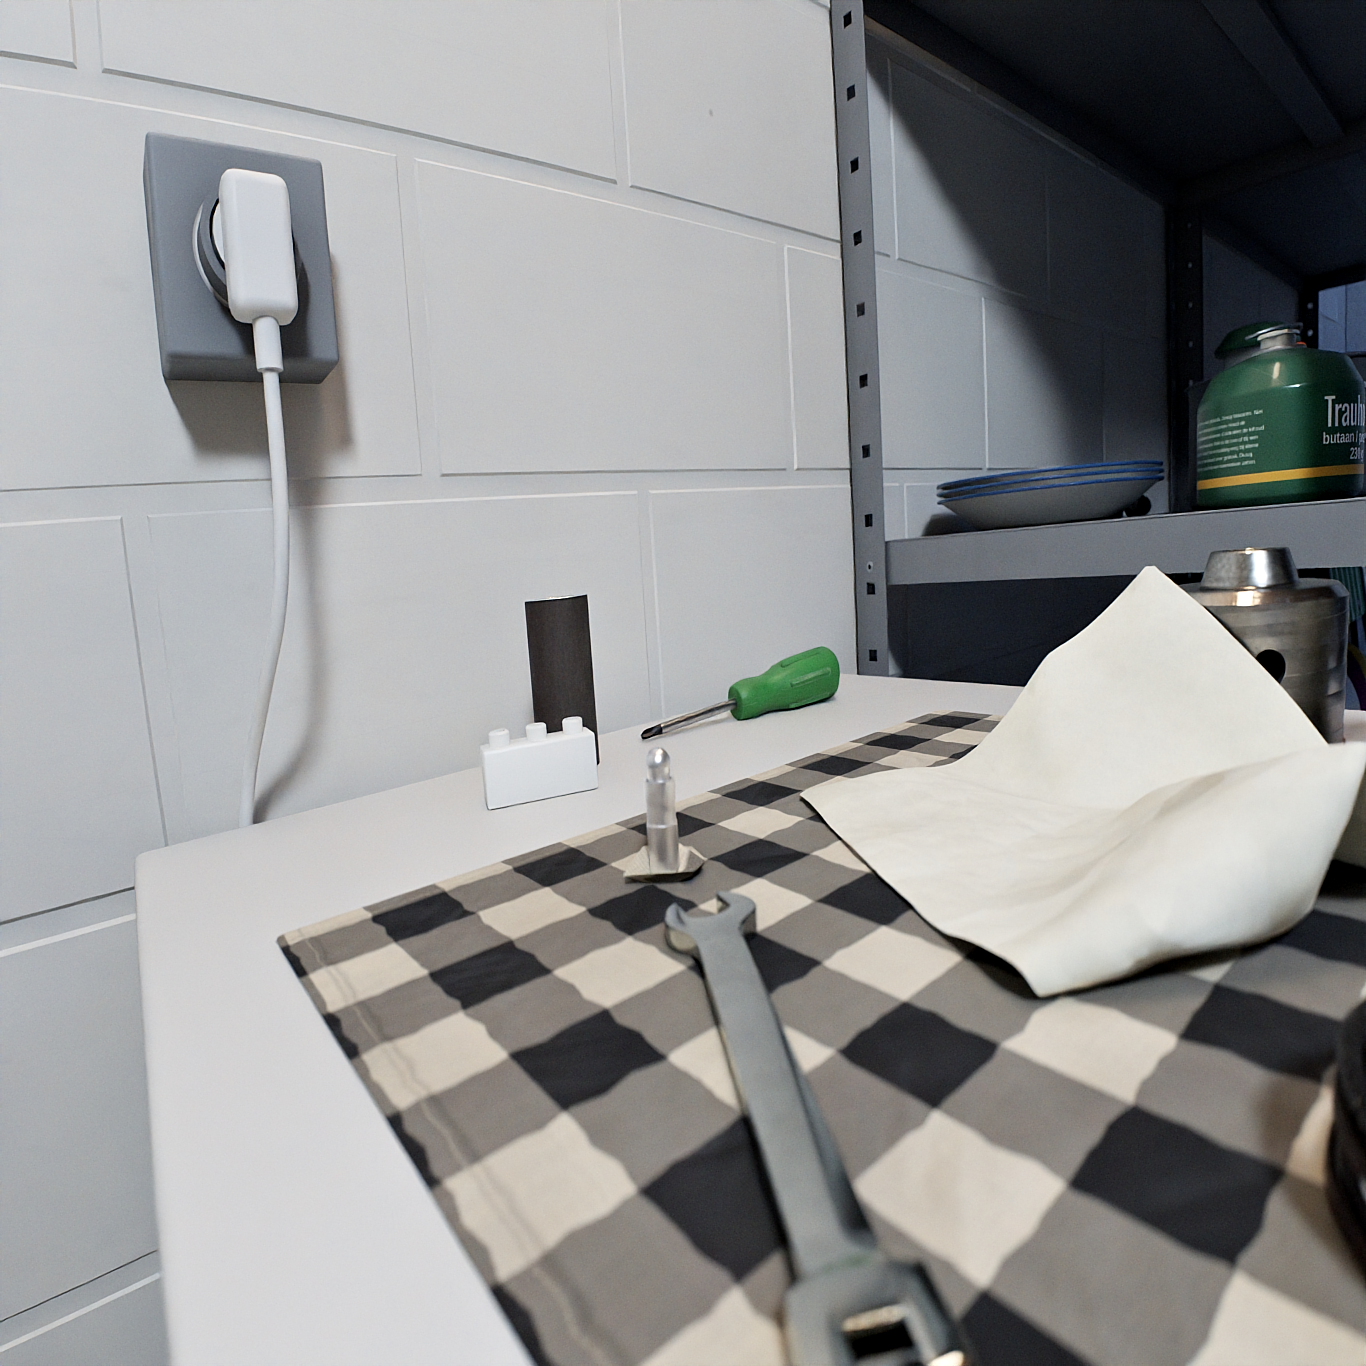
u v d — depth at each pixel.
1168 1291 0.107
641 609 0.586
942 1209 0.128
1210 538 0.491
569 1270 0.124
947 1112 0.150
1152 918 0.177
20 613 0.354
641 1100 0.164
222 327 0.364
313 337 0.391
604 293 0.550
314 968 0.236
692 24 0.585
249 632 0.420
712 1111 0.158
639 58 0.557
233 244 0.332
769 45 0.636
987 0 0.737
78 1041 0.376
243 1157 0.157
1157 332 1.187
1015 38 0.800
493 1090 0.172
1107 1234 0.118
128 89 0.368
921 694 0.561
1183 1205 0.121
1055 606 1.007
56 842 0.367
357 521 0.453
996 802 0.305
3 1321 0.358
